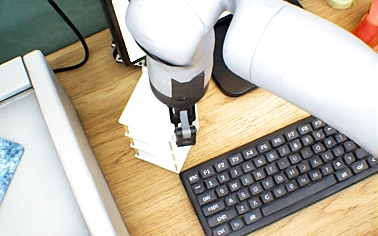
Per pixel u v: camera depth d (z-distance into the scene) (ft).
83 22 3.098
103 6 2.246
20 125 2.395
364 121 1.150
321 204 2.732
